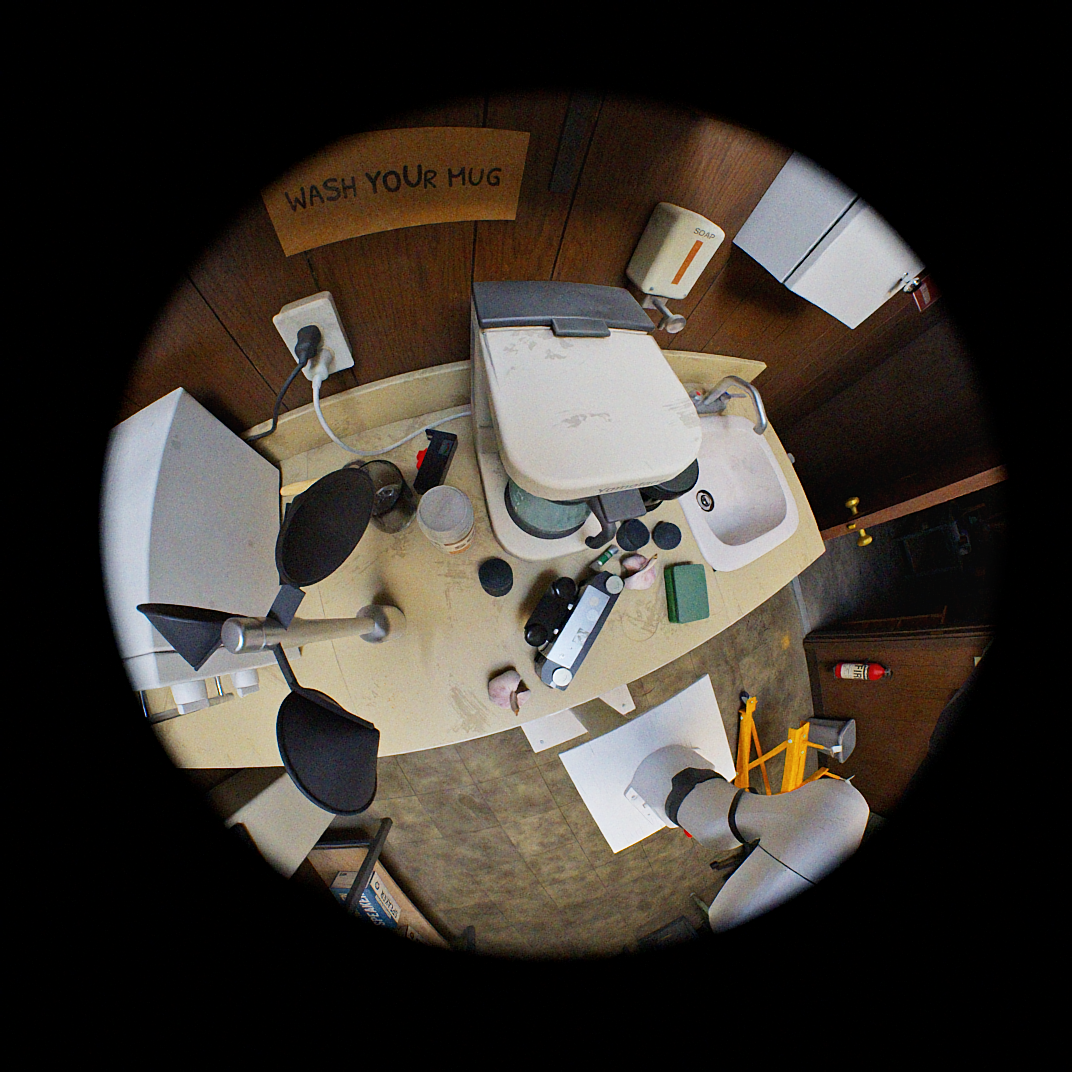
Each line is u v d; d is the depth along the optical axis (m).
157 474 0.124
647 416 0.216
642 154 0.139
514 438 0.187
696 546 0.509
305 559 0.151
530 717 0.375
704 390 0.646
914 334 0.497
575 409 0.203
